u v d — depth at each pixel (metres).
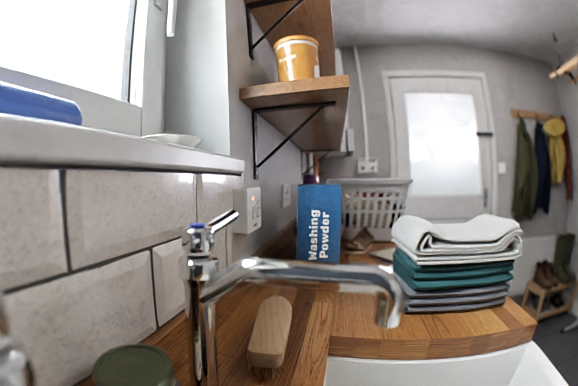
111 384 0.134
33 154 0.142
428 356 0.270
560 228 0.878
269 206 0.753
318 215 0.517
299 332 0.365
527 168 1.048
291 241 1.005
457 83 1.434
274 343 0.272
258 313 0.351
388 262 0.643
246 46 0.593
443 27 1.230
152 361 0.164
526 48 0.888
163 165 0.272
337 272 0.167
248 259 0.203
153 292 0.270
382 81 1.738
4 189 0.131
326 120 0.704
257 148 0.631
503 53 1.135
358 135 1.863
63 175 0.176
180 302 0.312
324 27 0.691
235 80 0.518
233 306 0.451
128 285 0.232
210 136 0.501
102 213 0.208
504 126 1.241
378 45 1.719
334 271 0.169
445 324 0.293
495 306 0.276
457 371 0.235
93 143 0.188
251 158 0.602
